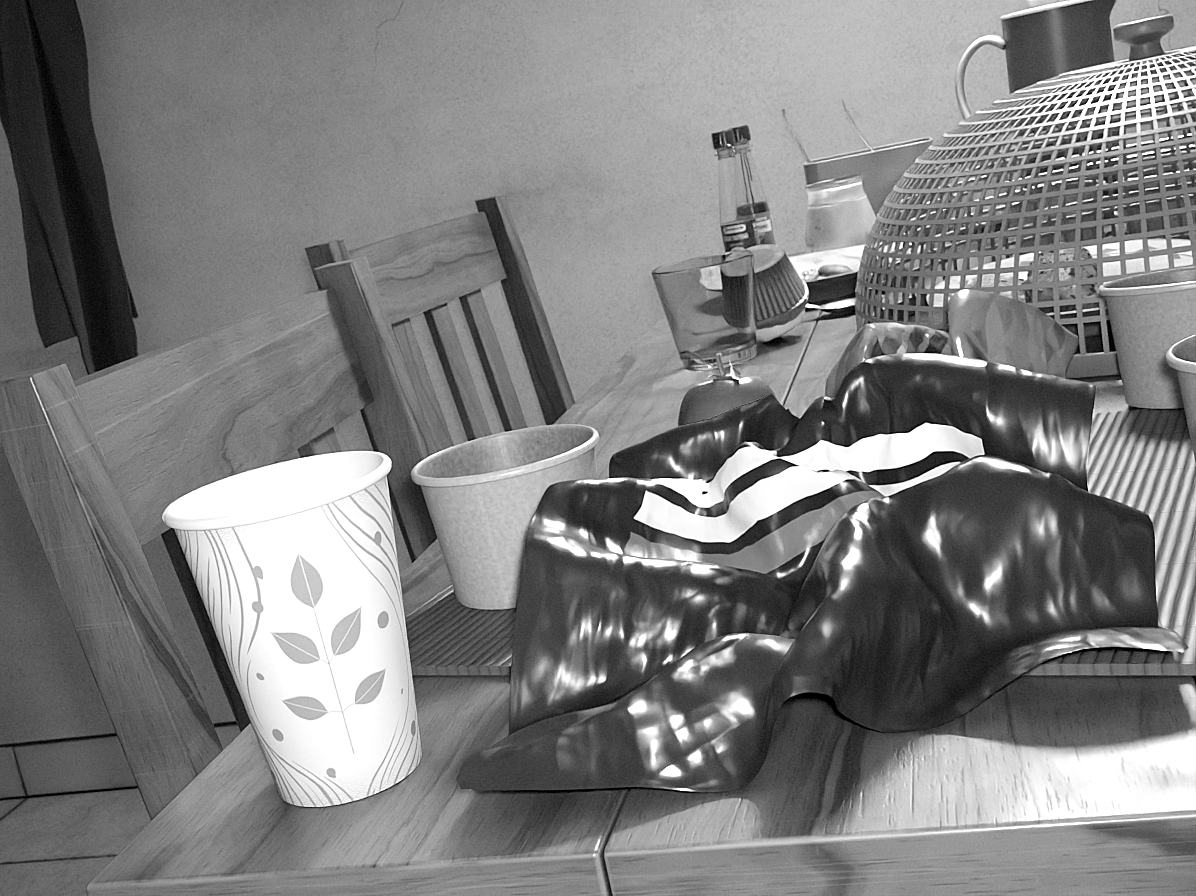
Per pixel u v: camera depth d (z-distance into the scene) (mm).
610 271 2121
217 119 2203
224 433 834
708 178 2053
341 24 2119
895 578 482
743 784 447
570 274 2136
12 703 2581
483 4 2063
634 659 537
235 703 791
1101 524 498
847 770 447
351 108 2149
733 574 550
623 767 454
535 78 2073
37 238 2206
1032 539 499
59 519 669
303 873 457
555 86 2069
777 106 2005
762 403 637
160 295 2303
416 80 2115
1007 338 729
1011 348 730
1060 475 530
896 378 560
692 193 2063
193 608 782
